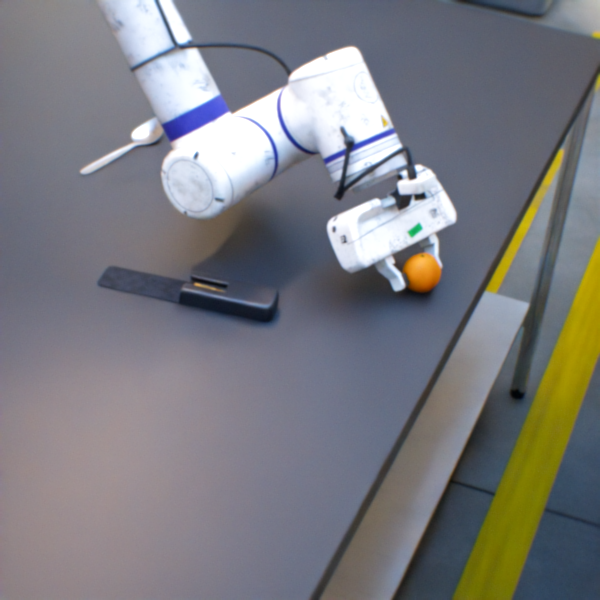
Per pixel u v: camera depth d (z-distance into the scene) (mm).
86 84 2298
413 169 1805
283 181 2088
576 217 3831
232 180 1780
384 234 1826
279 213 2008
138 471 1516
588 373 3217
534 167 2207
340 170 1829
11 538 1411
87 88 2286
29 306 1755
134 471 1516
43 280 1806
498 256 1983
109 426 1575
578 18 5084
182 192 1803
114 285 1810
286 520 1475
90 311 1759
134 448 1548
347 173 1824
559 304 3454
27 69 2325
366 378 1699
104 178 2043
